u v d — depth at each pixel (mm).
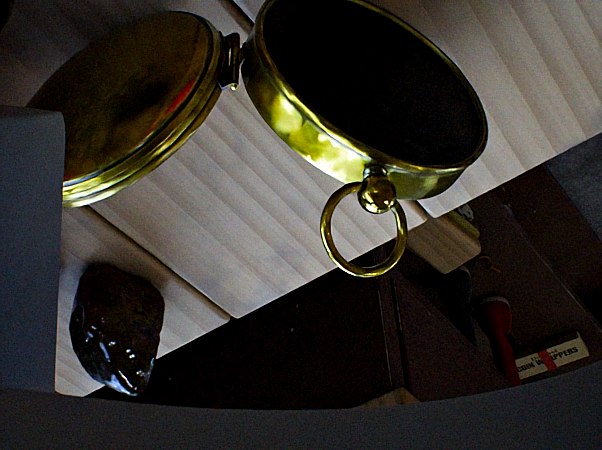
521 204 1428
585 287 1578
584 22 315
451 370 610
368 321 561
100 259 387
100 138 258
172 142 254
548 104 340
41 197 103
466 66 326
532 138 351
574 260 1527
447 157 266
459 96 294
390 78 281
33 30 307
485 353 1173
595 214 1580
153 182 358
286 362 584
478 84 332
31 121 94
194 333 426
